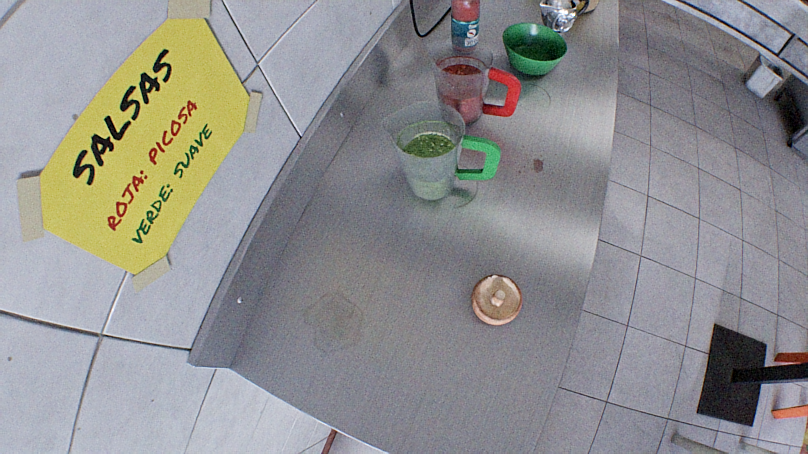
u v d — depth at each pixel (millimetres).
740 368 1069
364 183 486
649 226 1359
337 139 495
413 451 359
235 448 496
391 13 518
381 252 448
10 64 91
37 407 151
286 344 416
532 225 443
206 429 404
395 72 561
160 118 223
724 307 1185
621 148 1509
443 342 402
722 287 1218
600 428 1099
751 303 1167
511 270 425
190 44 218
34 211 139
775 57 1068
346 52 449
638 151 1497
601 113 499
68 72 133
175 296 304
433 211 462
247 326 428
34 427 145
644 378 1142
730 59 1734
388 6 498
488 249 437
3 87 93
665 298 1241
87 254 193
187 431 362
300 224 473
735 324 1149
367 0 435
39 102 121
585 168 466
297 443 805
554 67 542
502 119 507
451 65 471
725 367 1086
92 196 184
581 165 468
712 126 1524
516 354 389
